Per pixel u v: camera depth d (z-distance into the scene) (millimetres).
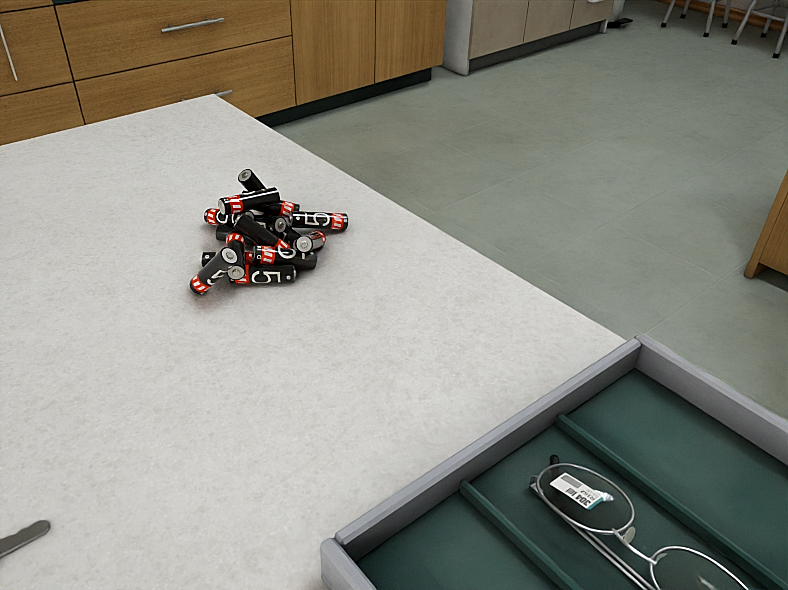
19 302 515
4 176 663
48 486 389
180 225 605
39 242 578
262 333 496
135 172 678
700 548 363
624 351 447
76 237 585
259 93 2628
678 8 4366
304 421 432
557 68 3464
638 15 4226
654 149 2762
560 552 359
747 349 1824
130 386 451
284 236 577
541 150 2727
